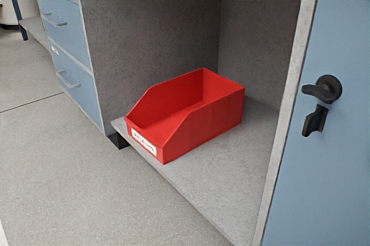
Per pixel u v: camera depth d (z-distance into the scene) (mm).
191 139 978
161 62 1164
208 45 1273
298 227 481
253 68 1200
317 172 411
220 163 948
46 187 1085
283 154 450
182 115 1163
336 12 313
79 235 922
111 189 1077
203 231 932
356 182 367
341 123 356
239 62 1249
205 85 1198
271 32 1069
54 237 916
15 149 1261
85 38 951
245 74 1247
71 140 1309
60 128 1382
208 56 1303
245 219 775
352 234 400
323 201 420
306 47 359
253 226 757
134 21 1015
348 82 331
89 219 971
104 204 1021
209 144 1025
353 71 322
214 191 854
